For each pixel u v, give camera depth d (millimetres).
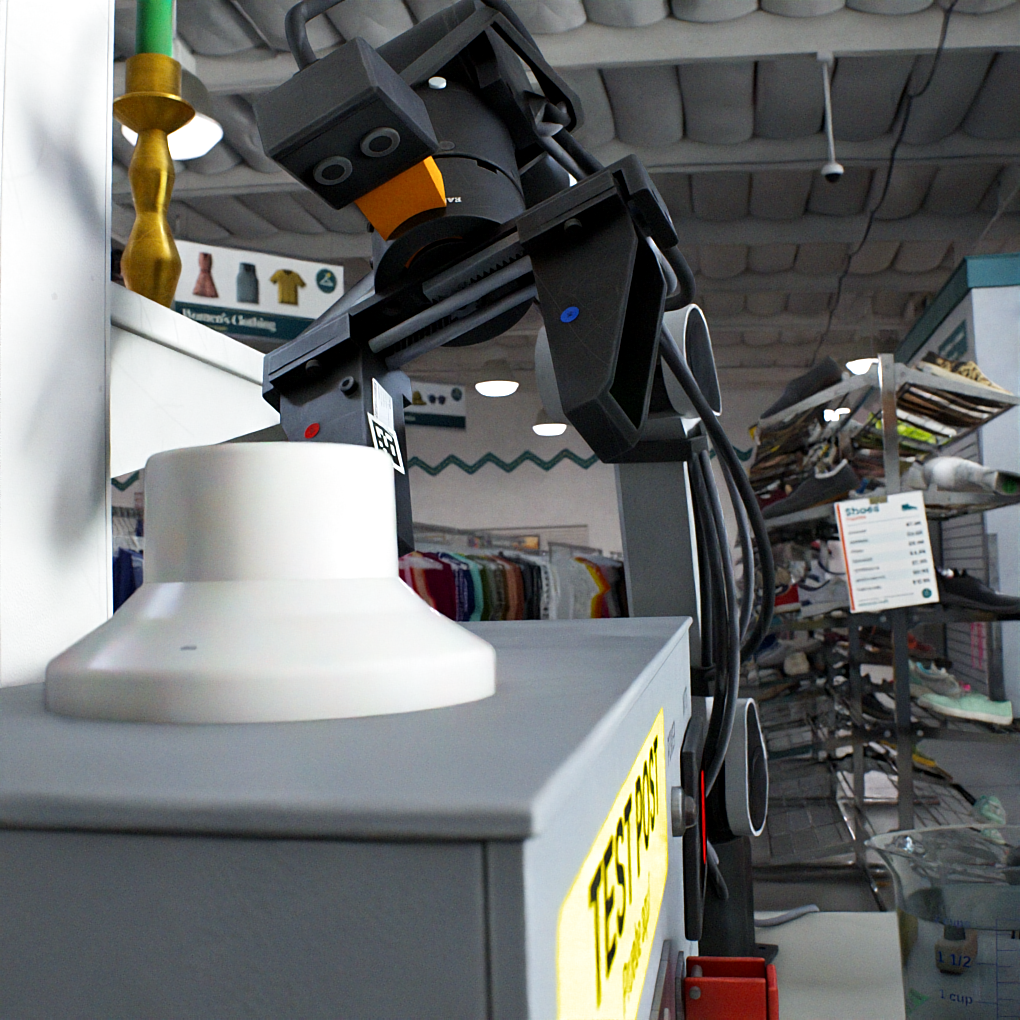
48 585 374
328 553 207
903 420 3834
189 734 169
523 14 8076
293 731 170
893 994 705
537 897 118
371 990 116
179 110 640
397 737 161
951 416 3533
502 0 454
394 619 205
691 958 374
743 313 17619
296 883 118
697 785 430
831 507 3075
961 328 8083
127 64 642
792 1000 706
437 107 436
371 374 397
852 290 14945
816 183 11711
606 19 8175
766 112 9808
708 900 744
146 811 120
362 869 117
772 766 6670
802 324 17432
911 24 7863
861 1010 682
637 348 361
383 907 116
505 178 420
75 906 123
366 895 117
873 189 11844
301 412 396
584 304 351
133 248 630
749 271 15226
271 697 184
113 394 474
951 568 8791
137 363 495
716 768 697
